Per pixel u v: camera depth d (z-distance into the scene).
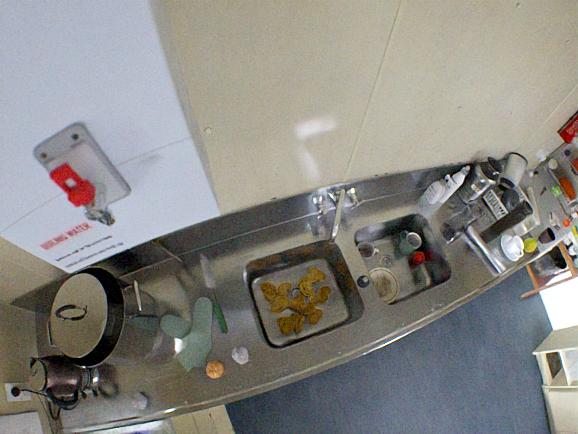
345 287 1.007
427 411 1.553
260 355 0.798
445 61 0.430
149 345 0.725
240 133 0.514
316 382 1.596
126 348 0.600
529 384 1.634
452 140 0.790
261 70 0.378
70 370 0.598
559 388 1.412
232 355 0.758
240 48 0.320
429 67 0.447
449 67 0.450
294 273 1.085
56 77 0.117
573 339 1.371
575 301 1.534
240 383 0.761
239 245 0.923
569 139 0.809
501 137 0.840
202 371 0.762
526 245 1.004
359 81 0.464
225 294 0.857
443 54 0.408
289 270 1.085
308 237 0.954
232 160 0.587
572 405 1.206
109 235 0.367
